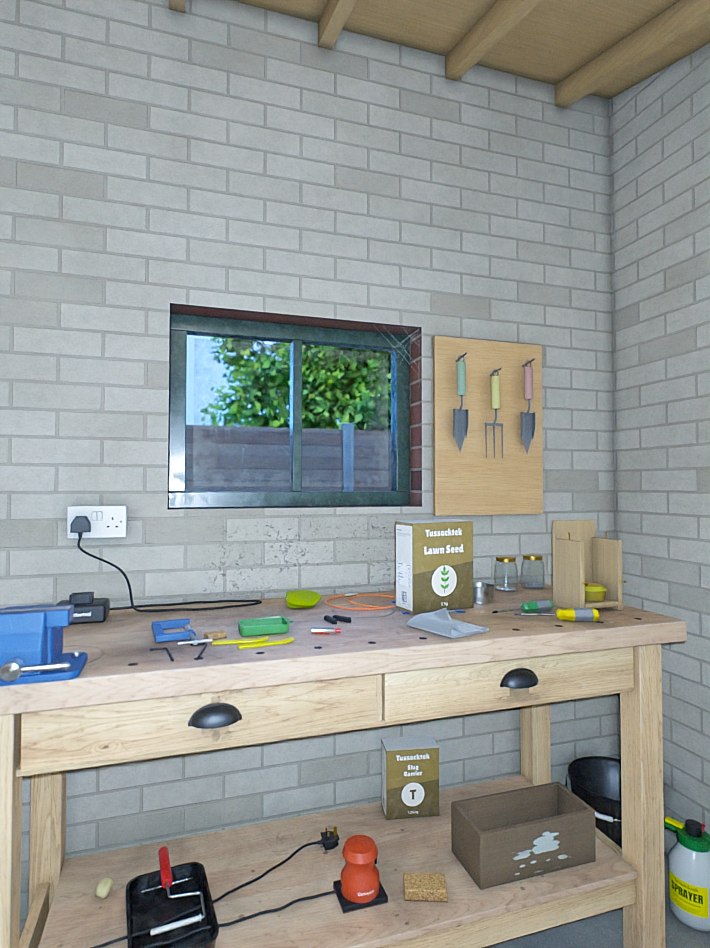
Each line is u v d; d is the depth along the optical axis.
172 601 1.587
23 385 1.486
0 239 1.479
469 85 1.929
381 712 1.210
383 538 1.788
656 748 1.405
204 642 1.176
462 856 1.413
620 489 2.041
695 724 1.738
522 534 1.947
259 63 1.705
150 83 1.606
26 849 1.460
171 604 1.559
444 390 1.849
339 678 1.169
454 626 1.241
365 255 1.795
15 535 1.471
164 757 1.570
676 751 1.803
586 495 2.034
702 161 1.732
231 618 1.410
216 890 1.328
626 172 2.028
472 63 1.795
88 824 1.506
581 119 2.072
